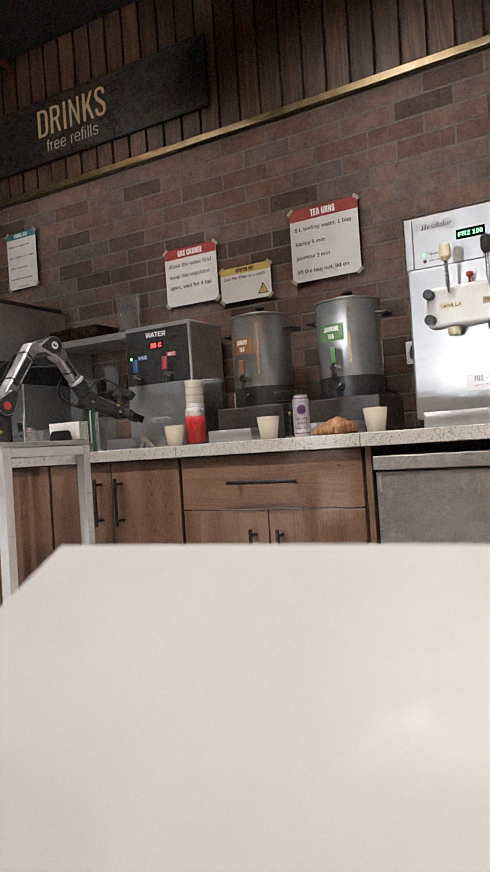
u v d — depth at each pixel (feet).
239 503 7.223
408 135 8.764
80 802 0.661
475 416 6.252
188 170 10.412
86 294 11.451
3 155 12.150
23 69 11.968
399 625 0.781
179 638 0.851
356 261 9.040
